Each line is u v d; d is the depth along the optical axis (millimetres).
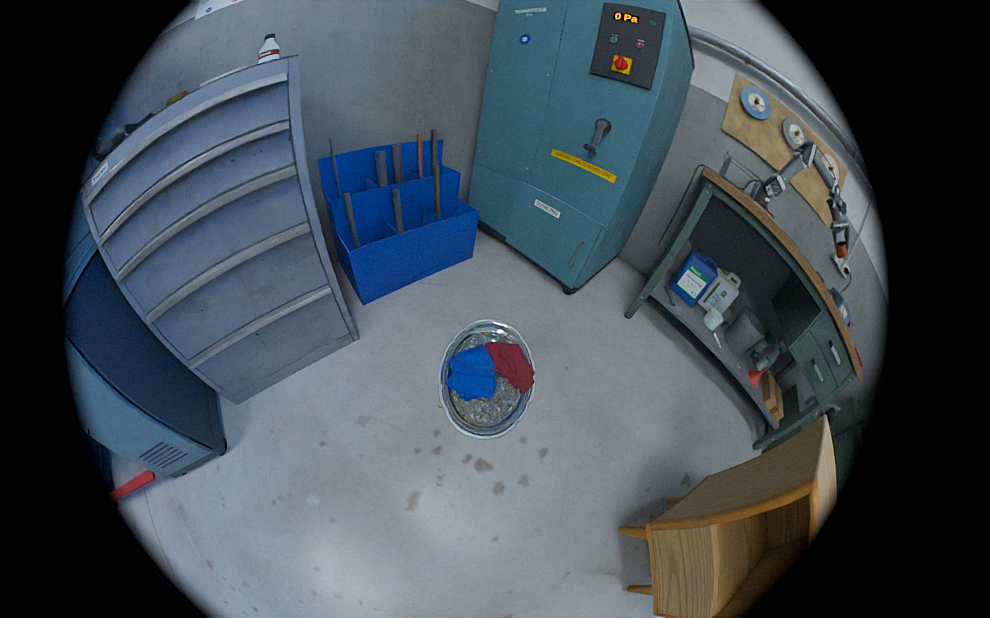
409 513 469
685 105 672
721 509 164
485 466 598
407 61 636
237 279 383
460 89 882
